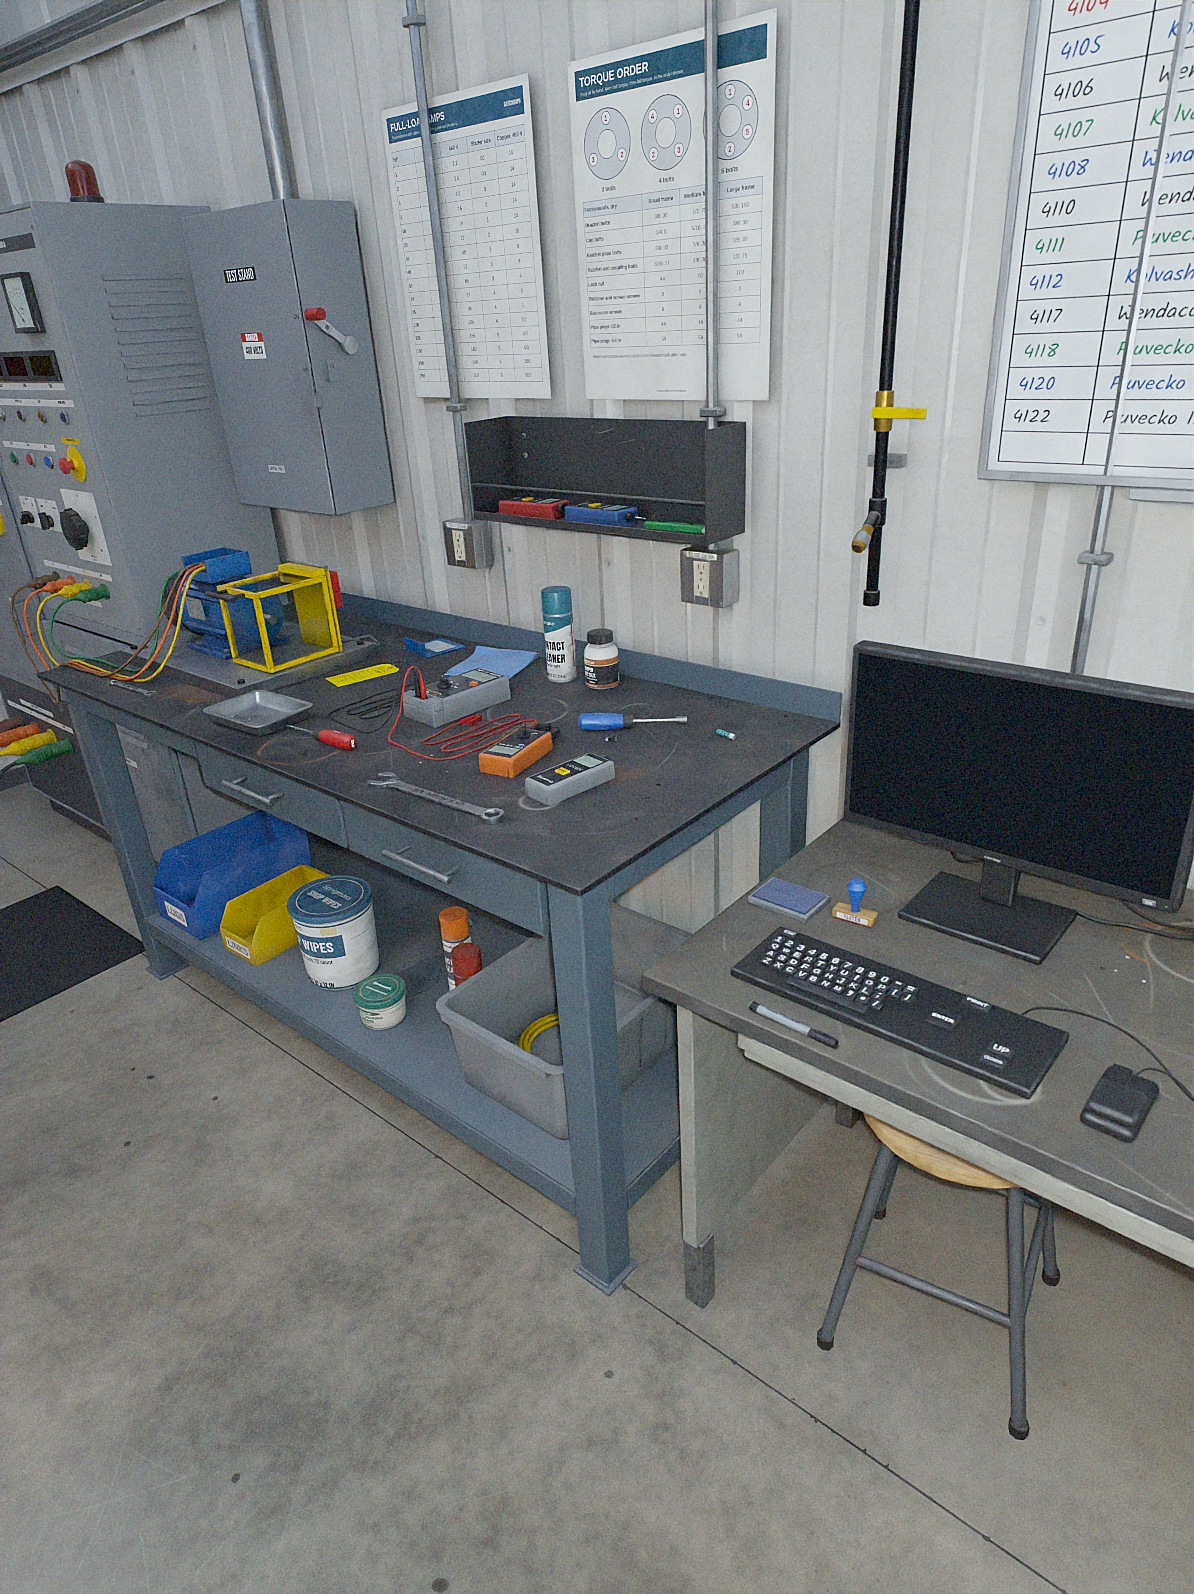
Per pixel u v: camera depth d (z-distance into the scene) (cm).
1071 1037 132.6
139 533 268.0
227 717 207.7
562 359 210.0
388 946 260.1
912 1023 134.4
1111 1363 171.0
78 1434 170.6
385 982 232.2
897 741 156.4
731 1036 166.5
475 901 169.0
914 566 177.2
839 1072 131.7
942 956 150.0
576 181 190.6
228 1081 247.3
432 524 254.2
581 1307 186.0
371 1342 182.2
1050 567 160.7
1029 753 143.4
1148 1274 185.6
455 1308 187.3
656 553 212.9
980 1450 159.6
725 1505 154.5
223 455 280.0
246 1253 201.3
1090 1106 117.6
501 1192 211.1
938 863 174.1
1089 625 158.2
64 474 272.3
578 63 181.6
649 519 200.2
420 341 232.1
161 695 232.0
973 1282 186.0
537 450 220.9
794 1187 207.9
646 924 227.4
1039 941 149.7
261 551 295.8
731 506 189.0
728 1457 160.7
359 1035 228.5
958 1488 154.8
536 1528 153.1
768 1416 166.1
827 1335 174.8
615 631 226.0
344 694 225.4
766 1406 167.6
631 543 216.2
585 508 206.8
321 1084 244.3
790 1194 206.3
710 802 166.6
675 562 210.5
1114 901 160.5
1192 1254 108.7
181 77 254.6
